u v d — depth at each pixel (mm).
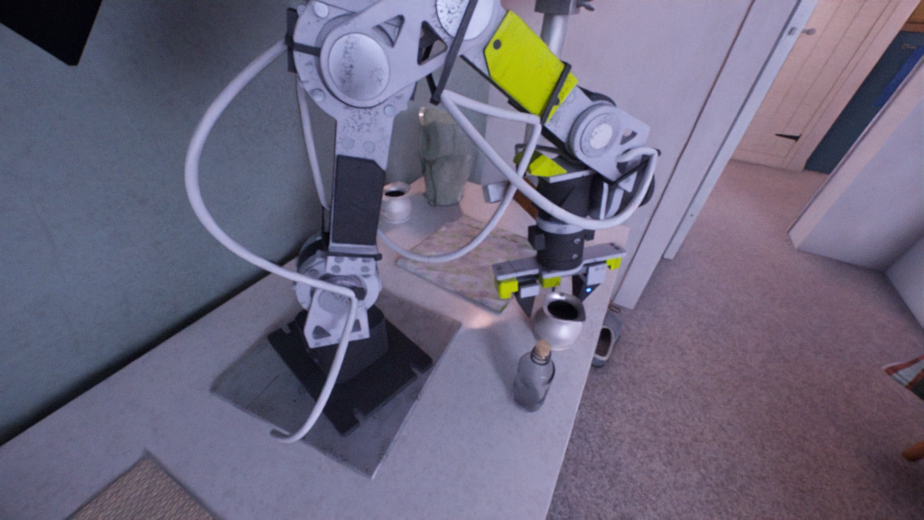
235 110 472
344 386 387
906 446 962
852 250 1617
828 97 2242
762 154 2561
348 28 198
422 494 324
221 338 452
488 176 1327
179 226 460
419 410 388
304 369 401
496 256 611
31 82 312
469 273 572
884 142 1380
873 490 870
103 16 337
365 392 382
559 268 392
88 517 297
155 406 378
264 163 536
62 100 332
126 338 449
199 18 404
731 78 838
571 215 229
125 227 409
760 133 2501
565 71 252
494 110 246
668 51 874
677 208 1057
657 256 1170
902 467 917
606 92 988
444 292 540
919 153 1351
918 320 1356
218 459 340
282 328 458
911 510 839
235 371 405
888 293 1483
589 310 524
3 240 329
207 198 479
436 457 350
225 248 526
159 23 375
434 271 571
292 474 332
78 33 144
